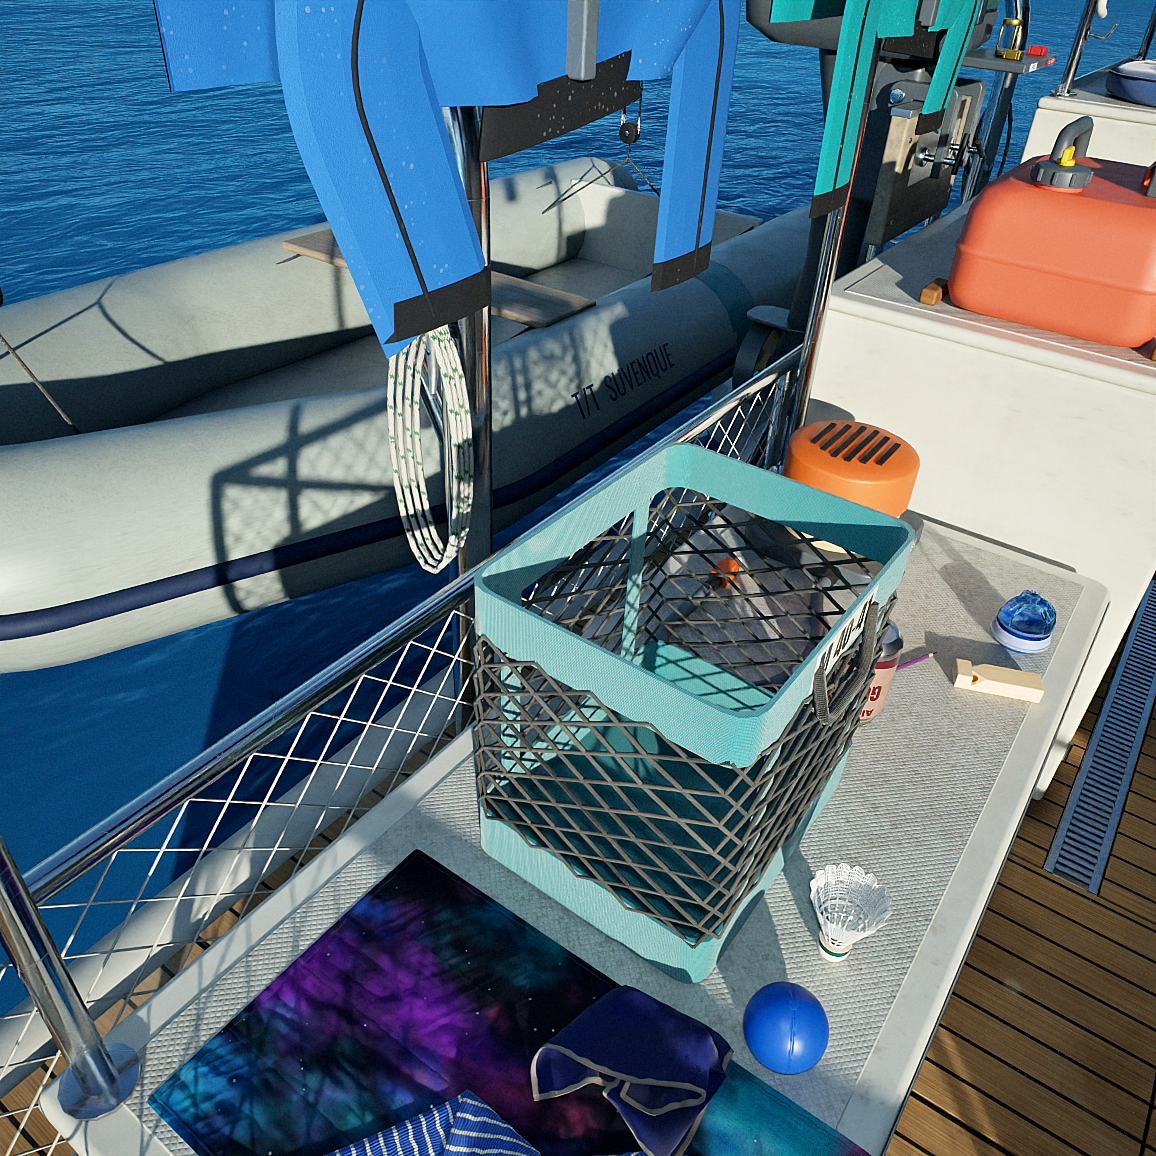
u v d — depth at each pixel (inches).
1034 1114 45.28
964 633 45.23
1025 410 49.38
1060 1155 43.79
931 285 51.96
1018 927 53.84
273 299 106.62
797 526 33.13
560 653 25.61
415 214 15.82
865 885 33.11
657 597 46.40
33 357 82.50
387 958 29.92
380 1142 25.33
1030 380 48.54
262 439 68.89
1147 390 45.41
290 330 108.95
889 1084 27.52
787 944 31.06
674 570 48.51
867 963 30.63
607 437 89.83
